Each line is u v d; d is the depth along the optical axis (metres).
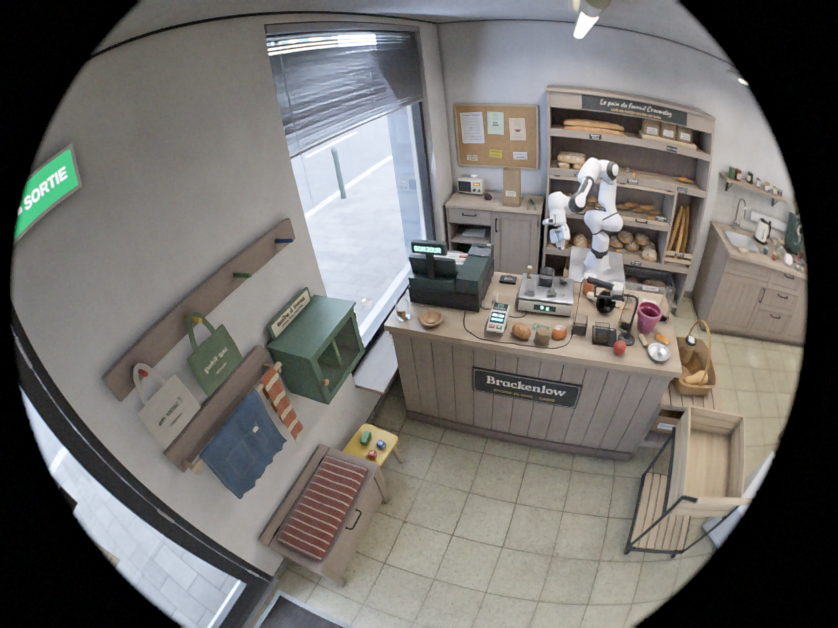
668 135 2.308
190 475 1.165
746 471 1.561
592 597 1.348
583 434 2.051
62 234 0.661
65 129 0.572
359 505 1.742
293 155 1.551
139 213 0.910
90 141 0.678
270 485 1.629
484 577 1.619
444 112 3.175
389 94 2.269
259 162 1.351
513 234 3.308
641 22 1.499
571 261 2.413
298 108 1.522
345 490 1.689
